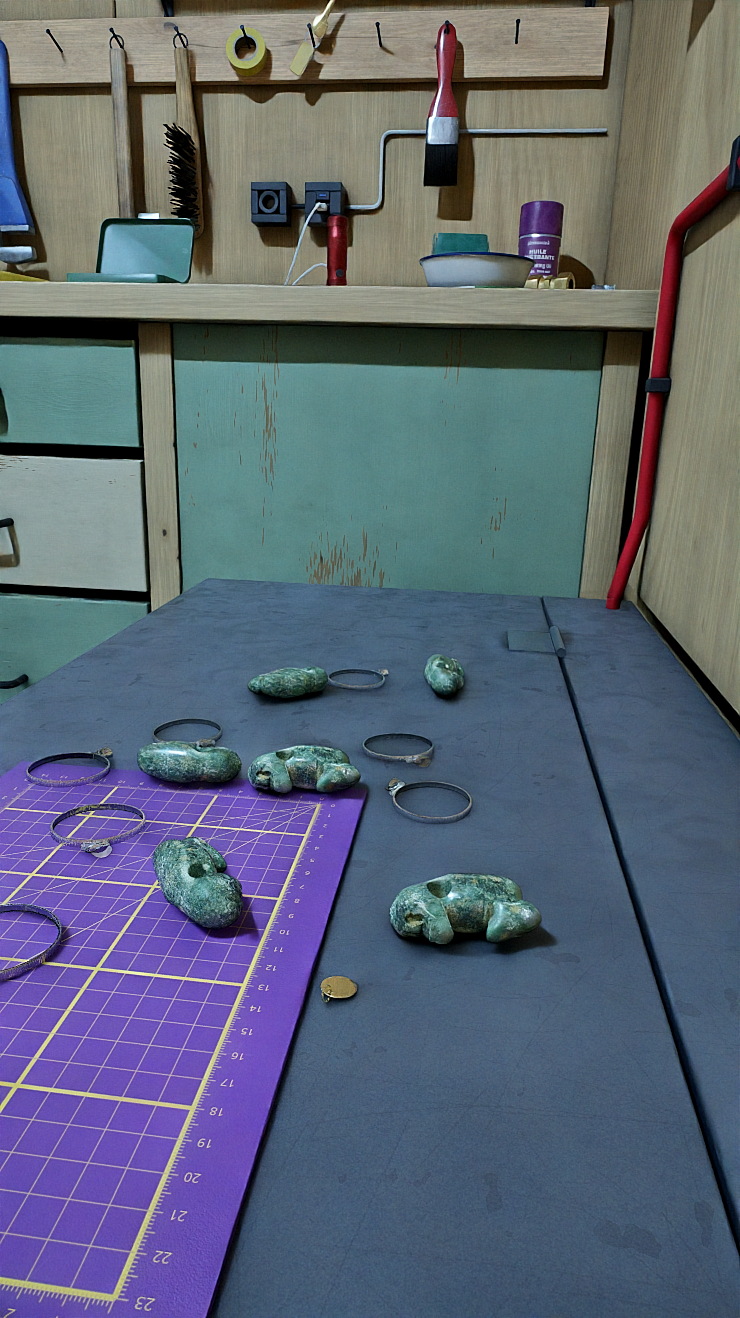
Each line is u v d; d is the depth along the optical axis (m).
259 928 0.299
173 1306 0.174
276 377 0.982
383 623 0.738
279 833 0.366
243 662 0.615
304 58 1.296
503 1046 0.251
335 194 1.349
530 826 0.385
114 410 1.007
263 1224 0.195
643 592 0.810
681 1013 0.267
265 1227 0.194
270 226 1.405
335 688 0.564
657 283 0.934
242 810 0.386
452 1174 0.209
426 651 0.657
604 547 0.984
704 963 0.292
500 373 0.949
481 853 0.360
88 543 1.059
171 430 1.010
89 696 0.535
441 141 1.295
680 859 0.360
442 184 1.317
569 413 0.952
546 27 1.268
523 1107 0.229
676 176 0.781
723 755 0.472
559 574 1.005
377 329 0.953
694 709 0.545
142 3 1.345
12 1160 0.206
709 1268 0.188
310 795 0.403
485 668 0.618
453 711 0.528
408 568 1.026
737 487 0.538
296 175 1.387
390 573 1.031
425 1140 0.218
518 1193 0.204
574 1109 0.229
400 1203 0.201
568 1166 0.212
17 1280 0.178
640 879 0.344
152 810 0.383
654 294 0.876
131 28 1.338
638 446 0.985
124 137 1.359
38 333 1.218
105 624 1.087
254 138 1.379
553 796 0.416
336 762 0.403
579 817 0.395
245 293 0.927
